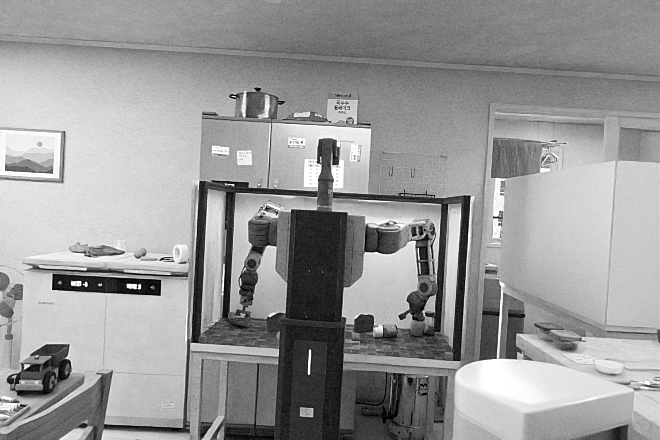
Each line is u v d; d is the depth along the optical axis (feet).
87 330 9.255
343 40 10.204
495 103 11.388
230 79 11.307
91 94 11.254
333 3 8.395
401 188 11.442
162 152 11.316
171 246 11.371
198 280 6.955
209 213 7.616
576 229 7.853
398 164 11.428
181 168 11.333
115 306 9.254
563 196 8.341
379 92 11.380
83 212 11.313
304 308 5.789
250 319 8.569
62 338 9.249
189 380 8.986
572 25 8.758
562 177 8.414
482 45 10.035
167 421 9.318
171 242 11.368
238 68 11.304
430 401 8.383
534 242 9.379
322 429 5.748
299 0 8.351
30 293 9.218
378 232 6.309
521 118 17.057
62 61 11.223
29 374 4.656
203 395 8.997
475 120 11.439
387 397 11.526
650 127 11.534
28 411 4.334
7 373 5.206
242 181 8.919
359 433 9.789
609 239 6.935
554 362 5.505
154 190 11.333
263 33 10.056
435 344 7.607
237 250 8.712
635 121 11.515
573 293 7.835
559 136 17.423
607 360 5.206
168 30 10.197
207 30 10.066
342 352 5.785
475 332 11.531
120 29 10.301
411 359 6.822
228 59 11.295
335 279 5.755
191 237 6.947
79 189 11.299
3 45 11.189
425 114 11.413
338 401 5.786
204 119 8.883
